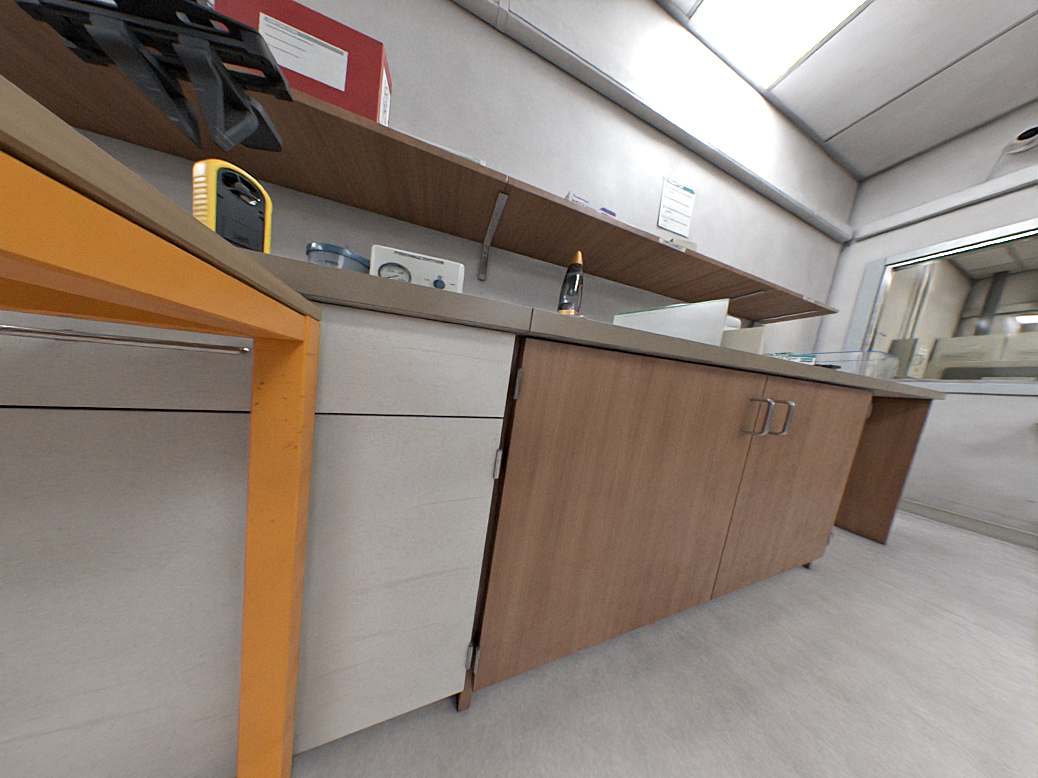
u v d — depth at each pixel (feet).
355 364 0.805
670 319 1.787
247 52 0.644
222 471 0.727
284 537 0.631
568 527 1.230
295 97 1.345
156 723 0.761
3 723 0.647
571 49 2.537
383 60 1.675
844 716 1.354
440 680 1.099
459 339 0.909
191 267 0.271
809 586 2.302
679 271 2.874
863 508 3.295
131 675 0.723
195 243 0.268
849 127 4.100
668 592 1.615
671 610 1.658
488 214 2.153
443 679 1.104
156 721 0.760
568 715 1.264
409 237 2.413
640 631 1.737
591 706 1.307
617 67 2.737
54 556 0.634
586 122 2.864
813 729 1.289
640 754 1.149
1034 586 2.568
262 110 0.876
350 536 0.878
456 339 0.906
